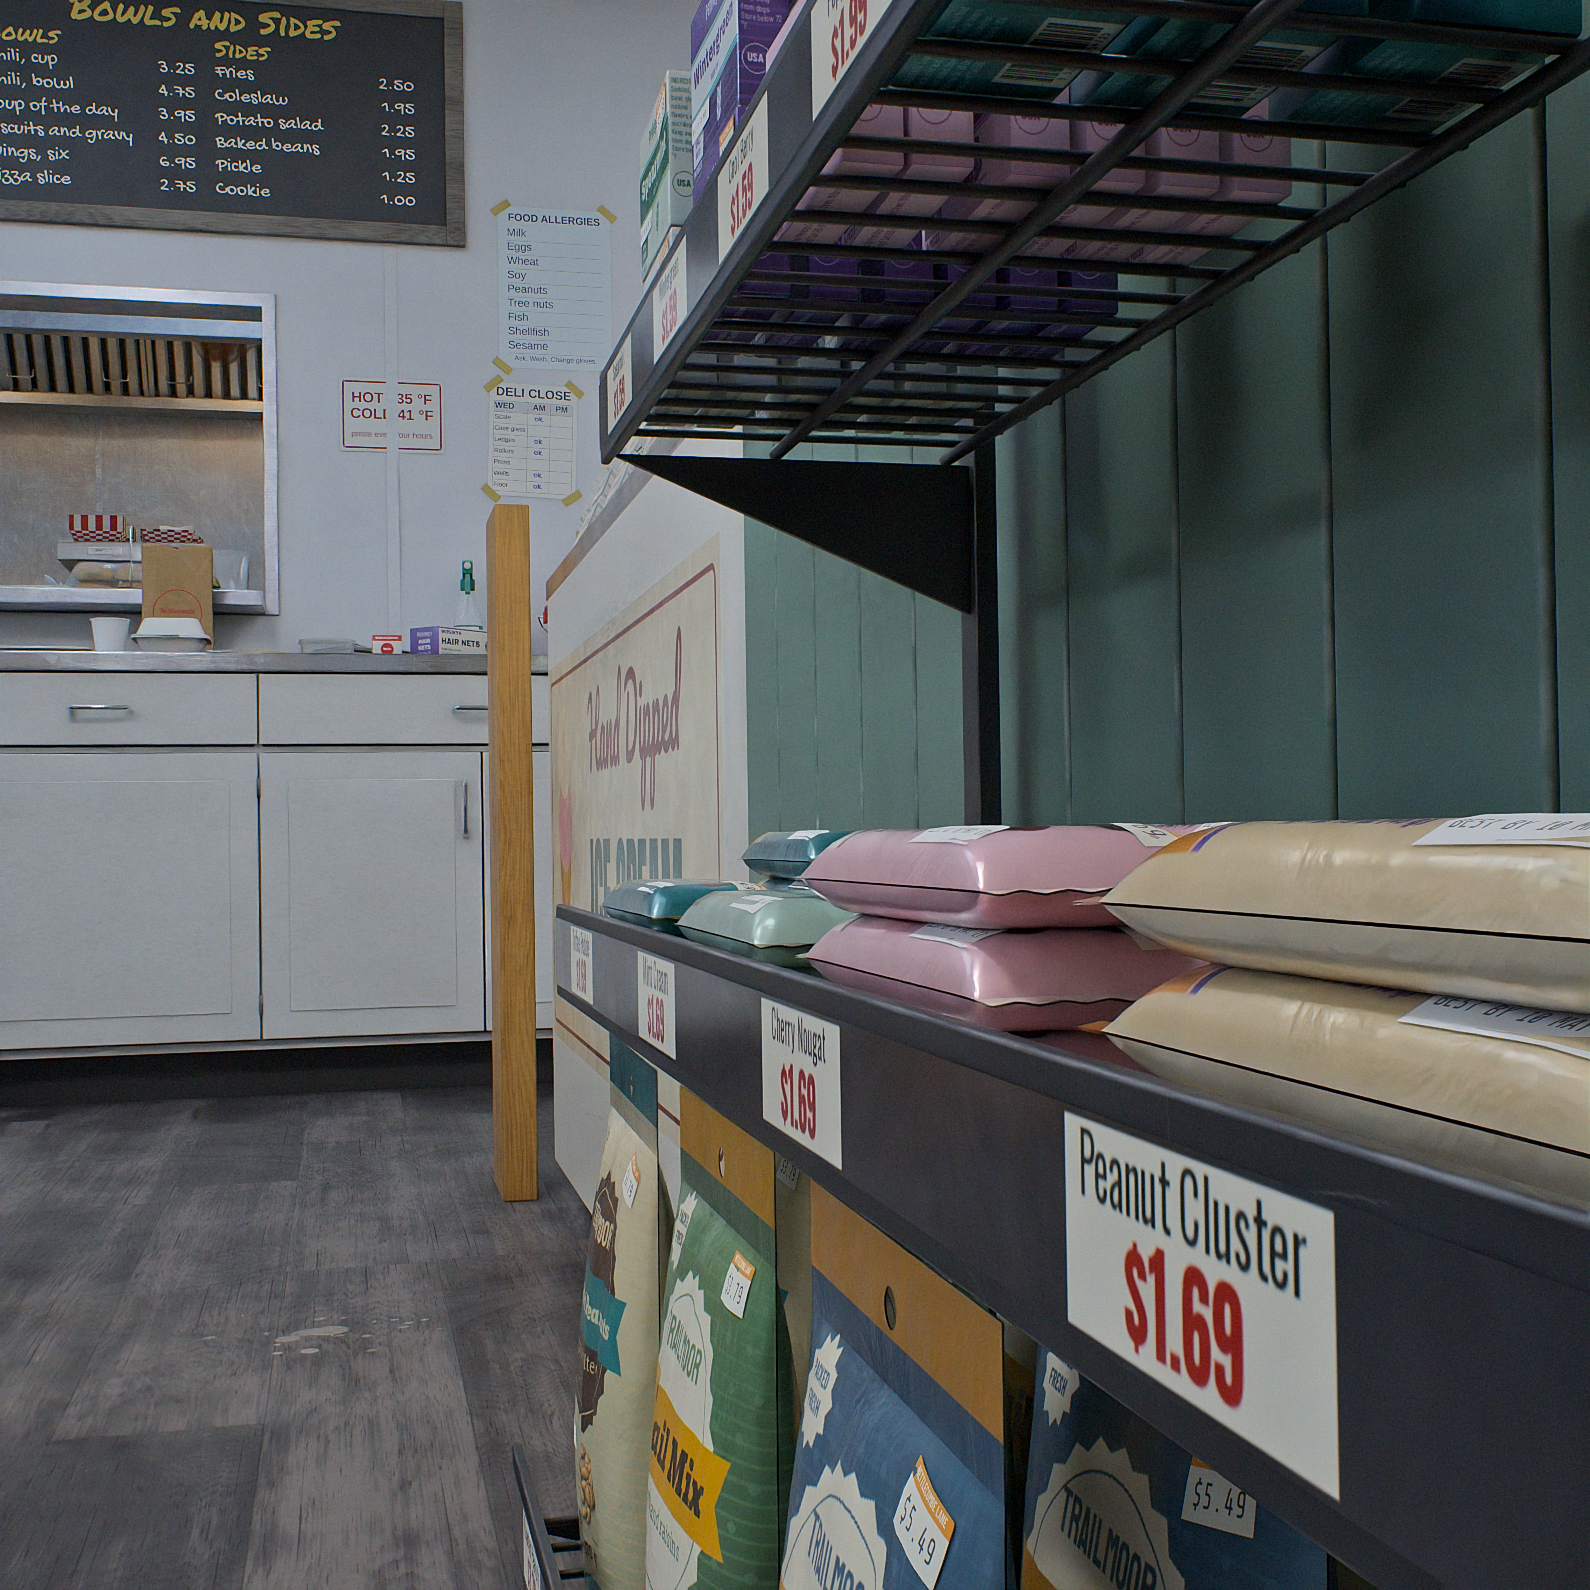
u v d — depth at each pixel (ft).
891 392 2.192
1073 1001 0.956
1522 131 1.463
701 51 1.979
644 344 2.054
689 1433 1.558
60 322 17.420
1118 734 2.238
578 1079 7.556
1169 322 1.835
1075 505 2.361
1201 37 1.233
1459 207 1.546
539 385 15.102
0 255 14.168
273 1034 12.268
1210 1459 0.589
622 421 2.231
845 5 1.230
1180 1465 1.095
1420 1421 0.470
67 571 20.791
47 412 20.754
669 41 15.406
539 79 15.150
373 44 14.800
